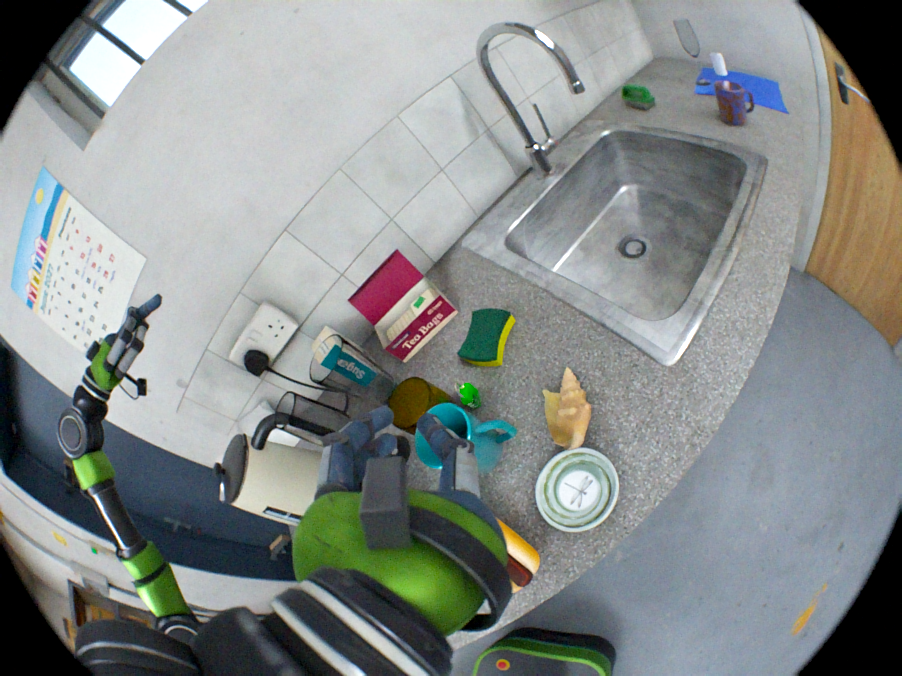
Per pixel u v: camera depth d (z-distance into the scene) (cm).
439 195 60.3
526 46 47.4
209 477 87.5
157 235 36.0
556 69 53.6
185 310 45.4
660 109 49.2
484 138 57.5
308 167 45.8
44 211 14.7
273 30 27.2
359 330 67.6
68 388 31.0
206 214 40.1
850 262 34.5
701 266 46.2
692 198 51.5
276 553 126.6
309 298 58.1
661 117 47.9
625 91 53.3
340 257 57.2
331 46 34.3
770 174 26.0
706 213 49.0
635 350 33.8
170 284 41.5
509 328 47.1
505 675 55.6
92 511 48.7
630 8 45.5
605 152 59.9
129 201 29.5
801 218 53.8
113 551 49.4
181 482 81.2
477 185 63.0
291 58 32.5
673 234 53.1
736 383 23.5
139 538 21.0
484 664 61.7
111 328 36.0
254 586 106.5
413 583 7.2
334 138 45.1
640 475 26.7
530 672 52.9
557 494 30.6
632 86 49.5
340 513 10.0
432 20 37.8
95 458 19.5
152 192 31.8
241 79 30.4
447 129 53.0
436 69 45.1
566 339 40.8
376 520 7.9
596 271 62.0
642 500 25.1
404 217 59.3
